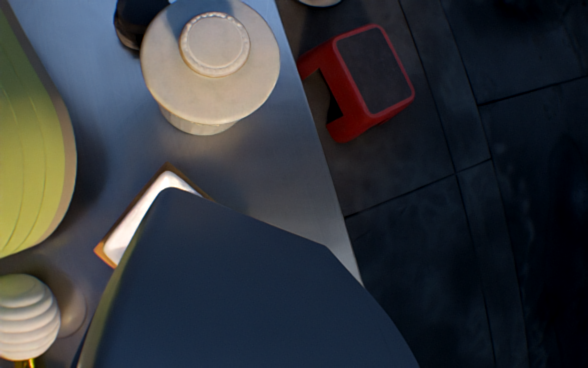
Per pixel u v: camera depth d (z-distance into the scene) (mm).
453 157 1505
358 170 1349
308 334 74
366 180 1357
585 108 1925
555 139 1778
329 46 1107
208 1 262
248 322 67
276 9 376
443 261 1456
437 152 1477
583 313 1819
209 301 65
